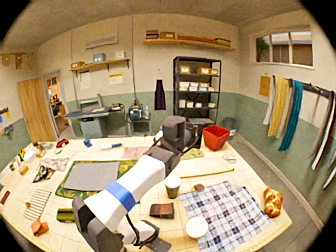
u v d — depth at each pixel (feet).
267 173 5.488
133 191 0.674
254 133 7.614
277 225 1.058
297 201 3.057
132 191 0.668
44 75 6.581
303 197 2.833
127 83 8.182
